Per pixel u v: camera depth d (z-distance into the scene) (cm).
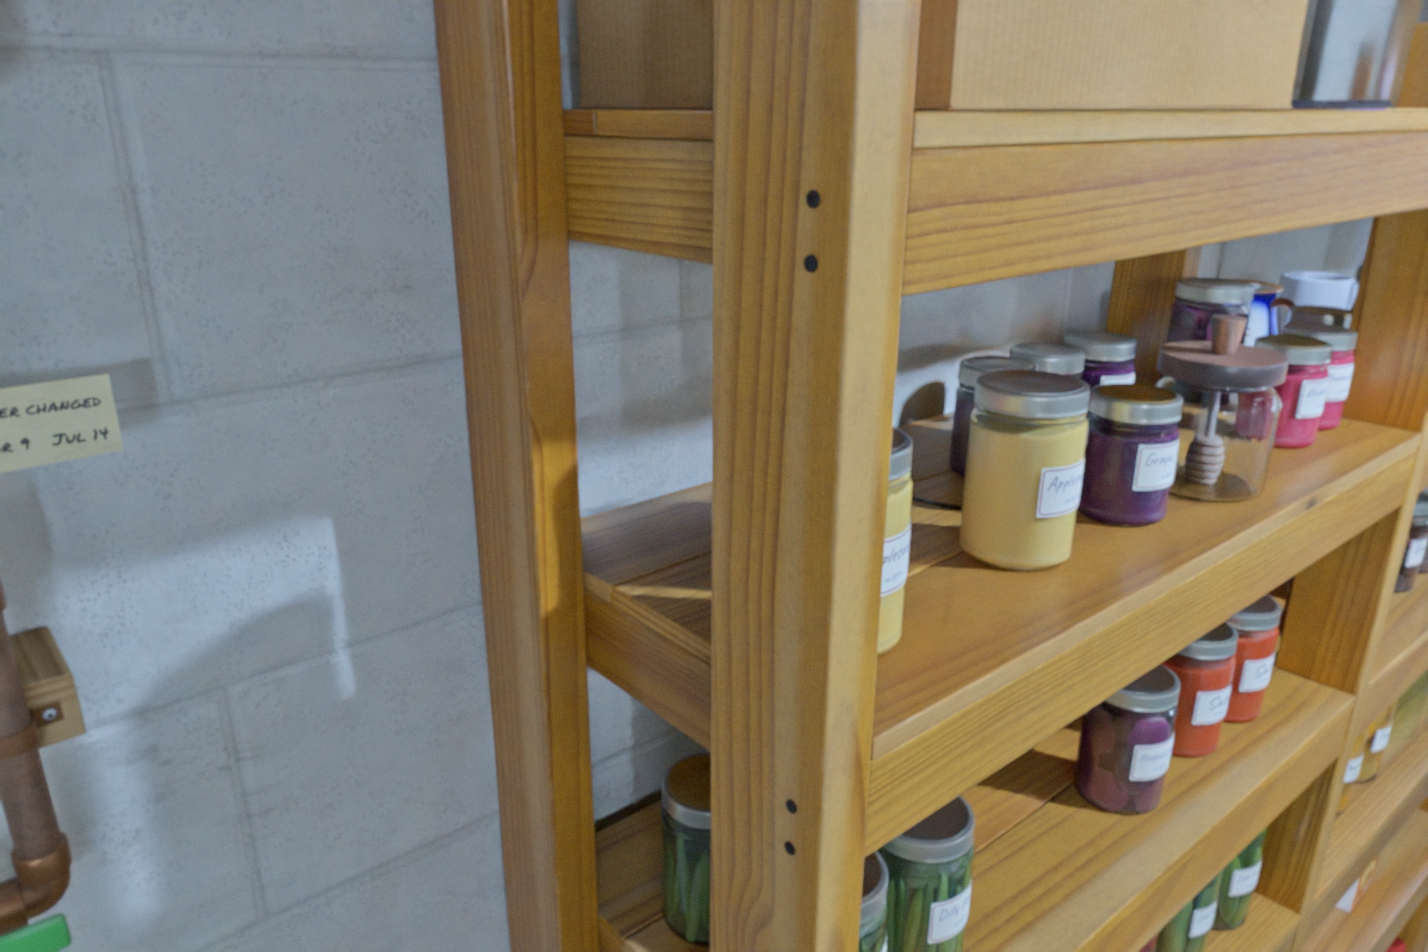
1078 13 53.0
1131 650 72.7
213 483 65.8
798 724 52.4
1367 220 182.3
